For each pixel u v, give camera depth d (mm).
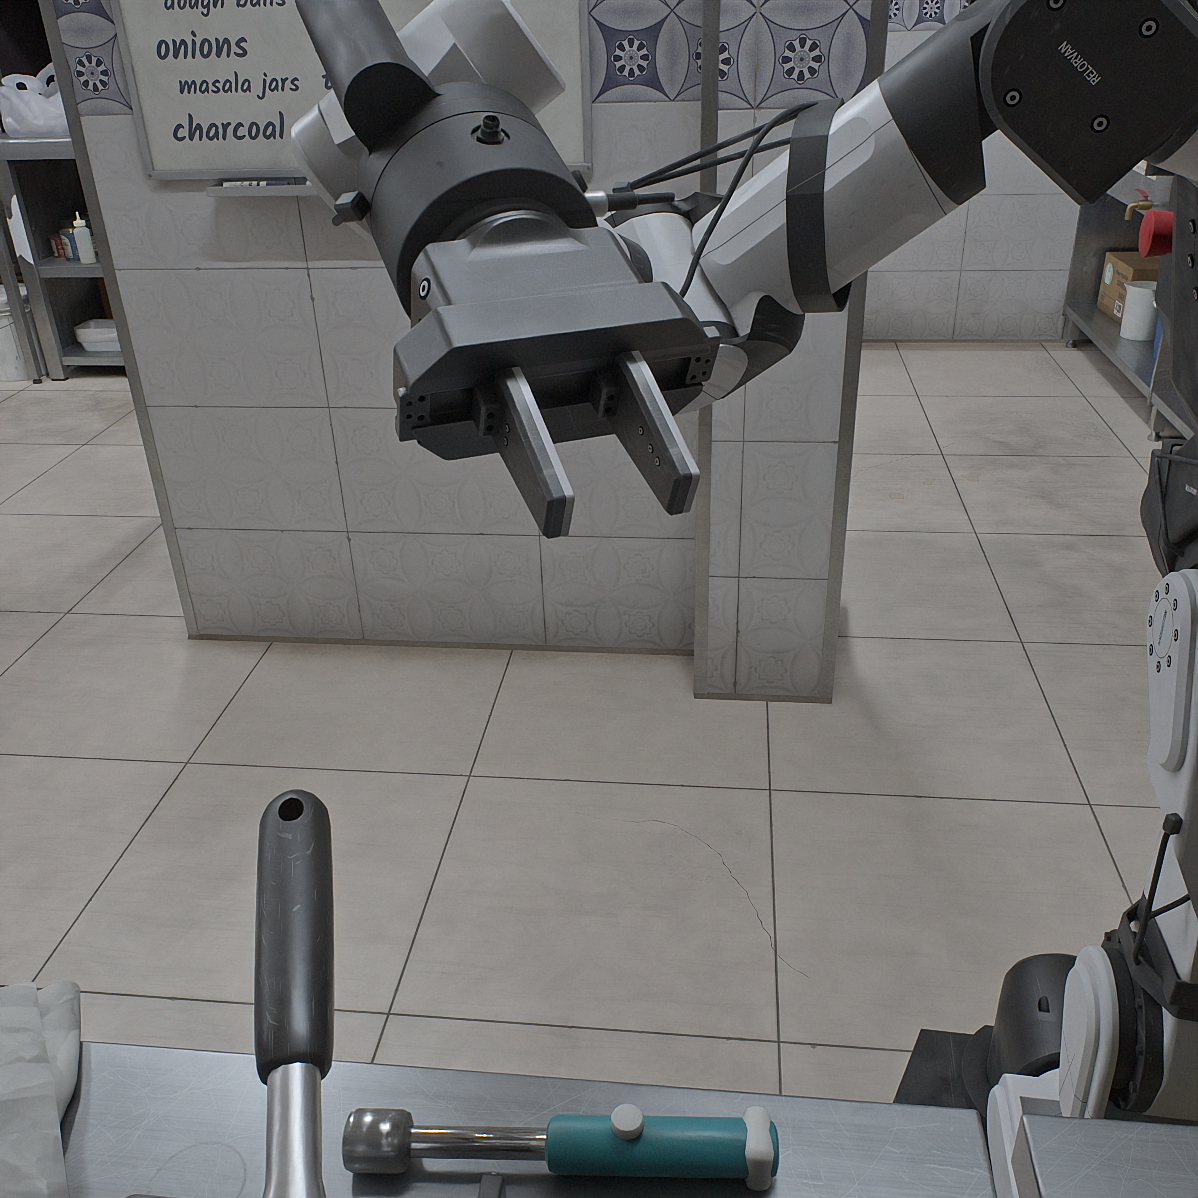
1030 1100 1206
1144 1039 867
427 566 2629
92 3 2127
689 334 422
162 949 1886
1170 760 788
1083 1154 558
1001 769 2238
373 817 2170
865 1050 1664
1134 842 2039
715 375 728
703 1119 552
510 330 396
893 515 3301
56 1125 565
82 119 2232
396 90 452
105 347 4732
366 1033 1720
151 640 2797
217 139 2208
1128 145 600
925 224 681
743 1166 537
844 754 2297
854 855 2033
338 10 467
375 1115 557
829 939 1858
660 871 2013
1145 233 783
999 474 3543
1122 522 3210
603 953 1847
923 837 2069
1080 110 594
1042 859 2008
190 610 2764
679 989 1776
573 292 415
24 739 2438
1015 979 1358
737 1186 549
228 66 2141
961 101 619
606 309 411
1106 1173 548
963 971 1789
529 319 401
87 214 4817
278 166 2220
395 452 2499
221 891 2004
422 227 437
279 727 2447
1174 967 851
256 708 2515
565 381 426
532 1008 1752
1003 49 583
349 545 2627
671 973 1805
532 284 418
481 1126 559
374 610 2705
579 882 1995
